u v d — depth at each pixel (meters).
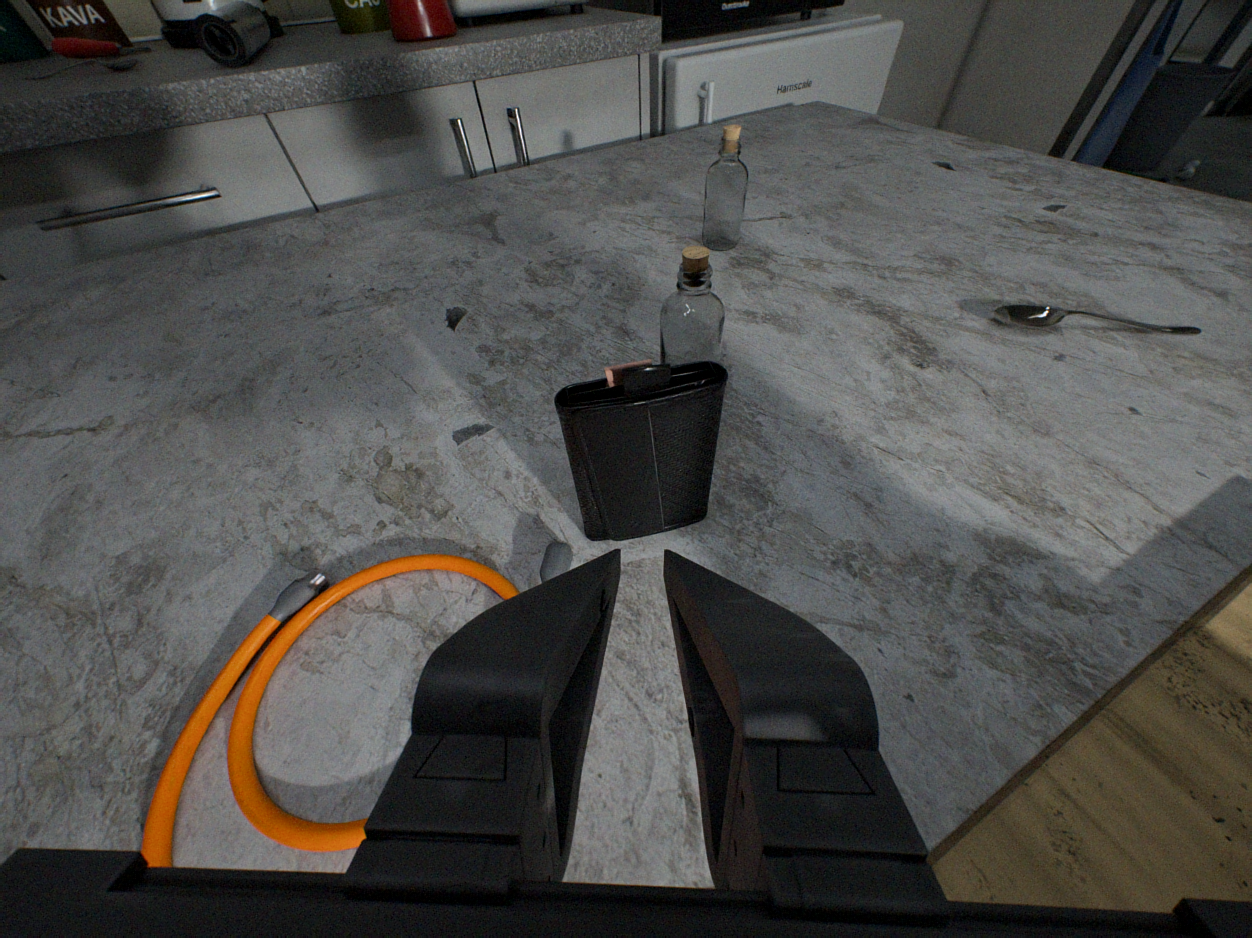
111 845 0.172
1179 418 0.283
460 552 0.247
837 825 0.055
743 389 0.322
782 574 0.229
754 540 0.242
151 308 0.445
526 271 0.456
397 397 0.336
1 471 0.307
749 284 0.416
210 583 0.242
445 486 0.278
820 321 0.372
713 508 0.257
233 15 0.605
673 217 0.523
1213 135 2.750
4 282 0.499
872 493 0.258
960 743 0.179
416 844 0.054
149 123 0.552
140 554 0.257
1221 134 2.753
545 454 0.291
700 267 0.246
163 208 0.603
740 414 0.305
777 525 0.247
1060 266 0.407
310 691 0.204
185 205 0.640
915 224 0.478
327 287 0.455
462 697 0.066
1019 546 0.232
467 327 0.394
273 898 0.050
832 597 0.219
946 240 0.451
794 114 0.776
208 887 0.053
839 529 0.244
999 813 0.154
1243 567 0.219
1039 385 0.308
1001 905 0.052
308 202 0.700
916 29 1.604
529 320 0.396
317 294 0.446
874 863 0.052
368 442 0.307
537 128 0.778
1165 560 0.223
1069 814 0.153
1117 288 0.380
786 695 0.065
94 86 0.548
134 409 0.343
